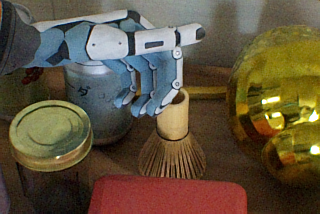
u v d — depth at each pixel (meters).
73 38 0.521
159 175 0.690
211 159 0.705
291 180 0.620
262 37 0.650
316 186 0.634
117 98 0.588
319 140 0.591
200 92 0.762
